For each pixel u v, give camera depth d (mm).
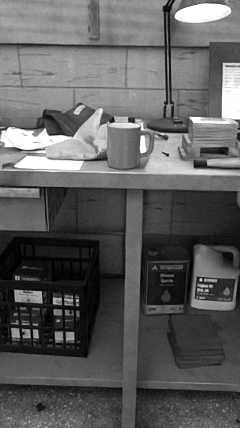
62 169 981
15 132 1133
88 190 1776
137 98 1632
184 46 1543
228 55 1462
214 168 1010
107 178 973
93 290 1523
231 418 1437
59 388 1550
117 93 1627
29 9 1511
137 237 1069
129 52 1571
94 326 1571
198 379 1328
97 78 1609
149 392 1539
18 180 981
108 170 980
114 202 1793
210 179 967
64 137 1310
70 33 1536
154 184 975
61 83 1619
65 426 1396
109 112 1654
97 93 1629
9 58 1591
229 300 1656
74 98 1639
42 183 982
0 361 1390
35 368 1362
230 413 1456
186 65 1582
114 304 1706
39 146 1123
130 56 1576
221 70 1460
